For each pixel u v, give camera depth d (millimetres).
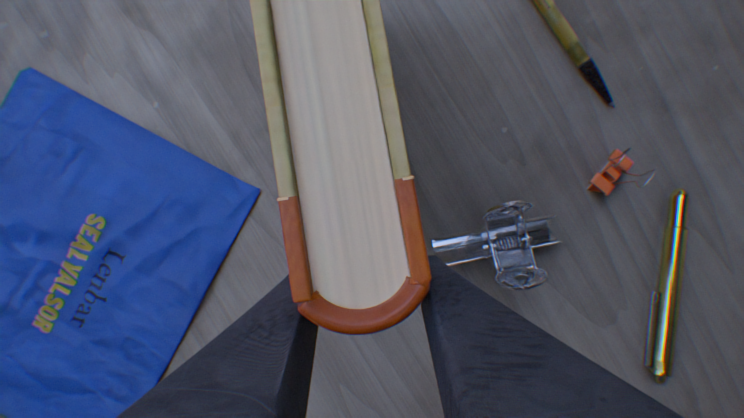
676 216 295
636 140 307
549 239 297
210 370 78
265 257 308
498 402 66
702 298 306
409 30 308
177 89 309
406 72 308
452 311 90
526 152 307
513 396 67
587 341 307
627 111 307
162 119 309
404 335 307
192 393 73
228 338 87
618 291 307
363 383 307
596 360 307
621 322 307
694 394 306
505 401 66
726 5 307
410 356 307
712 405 306
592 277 307
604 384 67
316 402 308
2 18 309
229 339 87
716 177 306
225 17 309
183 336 308
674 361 294
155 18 309
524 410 64
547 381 69
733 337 306
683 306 306
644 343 306
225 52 308
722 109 307
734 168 306
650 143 307
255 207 308
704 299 306
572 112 307
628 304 307
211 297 308
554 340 79
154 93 309
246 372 77
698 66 307
